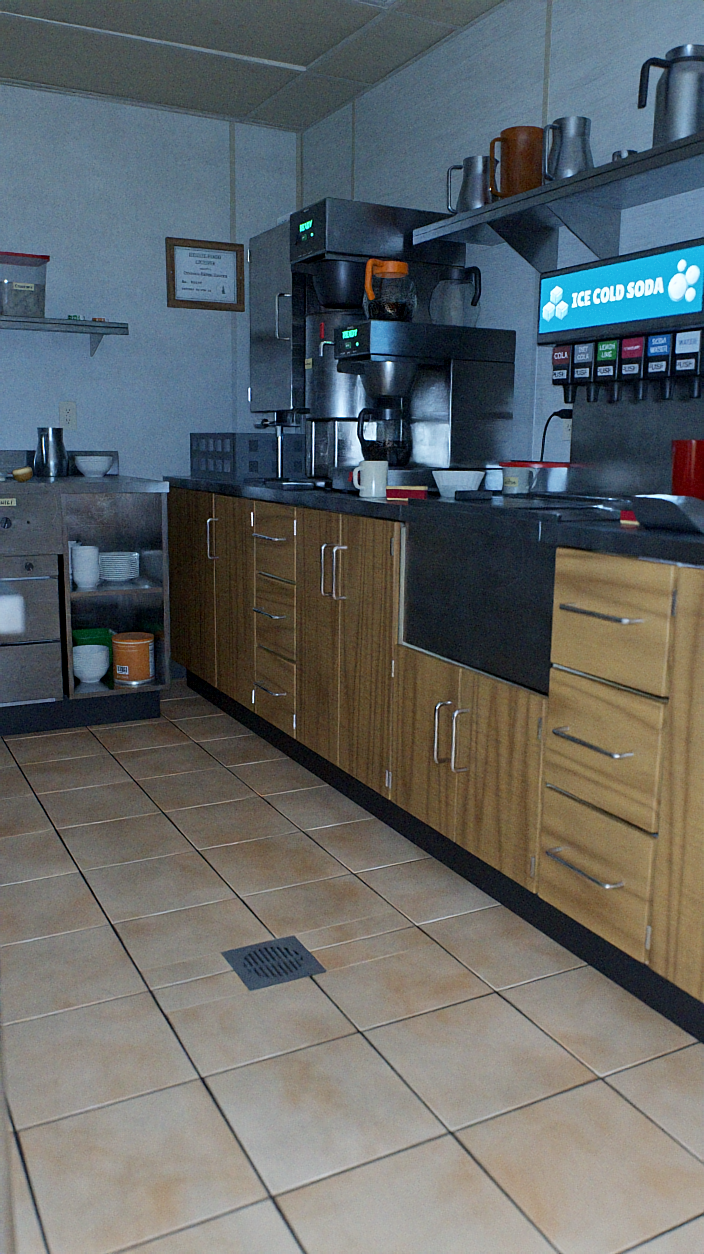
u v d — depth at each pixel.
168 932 2.180
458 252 3.157
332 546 2.796
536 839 2.072
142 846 2.638
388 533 2.523
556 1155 1.508
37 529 3.435
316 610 2.939
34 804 2.929
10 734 3.604
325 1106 1.615
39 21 3.183
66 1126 1.558
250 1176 1.457
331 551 2.820
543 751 2.035
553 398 2.975
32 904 2.302
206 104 3.979
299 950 2.111
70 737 3.590
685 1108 1.619
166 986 1.970
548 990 1.967
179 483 3.969
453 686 2.308
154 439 4.272
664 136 2.232
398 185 3.656
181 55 3.475
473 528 2.173
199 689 4.199
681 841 1.704
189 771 3.239
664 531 1.791
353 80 3.695
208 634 3.827
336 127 4.043
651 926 1.782
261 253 3.460
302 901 2.335
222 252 4.256
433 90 3.407
